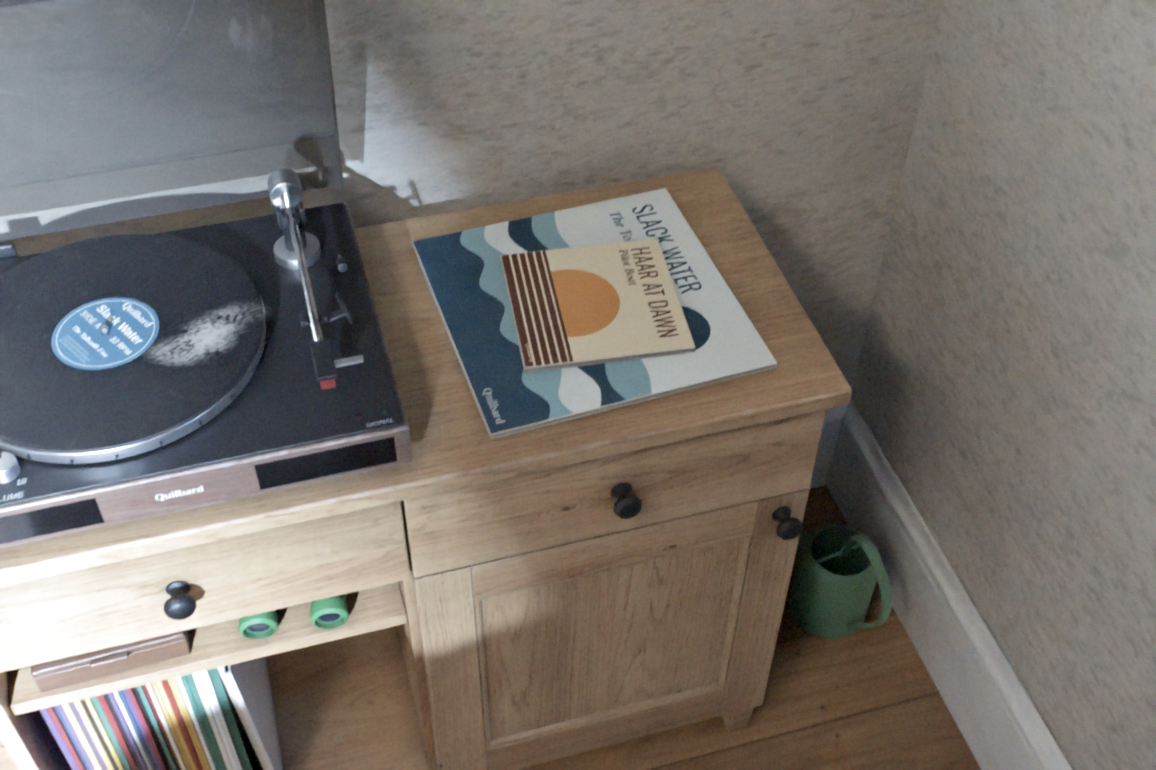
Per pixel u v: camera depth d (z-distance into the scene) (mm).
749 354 1392
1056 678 1668
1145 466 1402
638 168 1659
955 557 1873
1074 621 1600
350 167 1534
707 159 1681
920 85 1696
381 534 1338
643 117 1605
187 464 1191
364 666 1859
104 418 1196
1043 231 1500
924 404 1872
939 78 1656
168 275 1331
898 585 2033
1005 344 1628
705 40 1551
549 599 1520
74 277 1327
